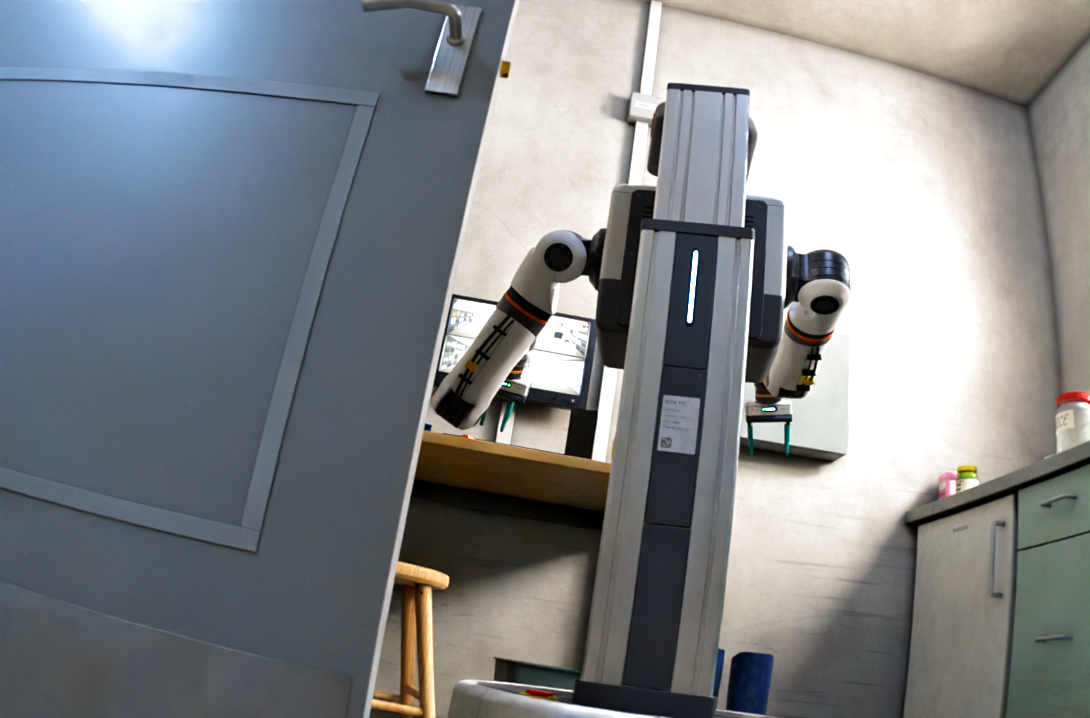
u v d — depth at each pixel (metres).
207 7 1.009
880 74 2.892
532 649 2.123
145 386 0.831
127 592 0.758
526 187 2.573
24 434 0.804
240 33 0.994
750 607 2.208
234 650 0.748
